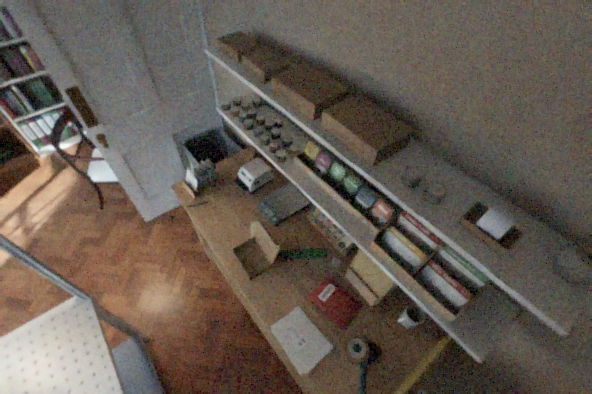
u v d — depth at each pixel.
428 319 1.280
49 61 1.482
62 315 1.342
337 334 1.240
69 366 1.208
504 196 0.795
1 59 2.555
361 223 1.126
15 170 3.070
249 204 1.682
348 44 0.979
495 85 0.683
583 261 0.593
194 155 2.336
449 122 0.824
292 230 1.573
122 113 1.902
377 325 1.264
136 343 1.804
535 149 0.678
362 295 1.332
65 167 3.103
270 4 1.201
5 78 2.604
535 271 0.654
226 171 1.846
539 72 0.603
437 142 0.887
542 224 0.737
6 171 3.060
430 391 1.711
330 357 1.183
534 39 0.583
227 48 1.272
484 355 0.834
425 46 0.774
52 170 3.073
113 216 2.700
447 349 1.201
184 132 2.295
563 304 0.605
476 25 0.655
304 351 1.187
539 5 0.552
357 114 0.919
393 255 1.019
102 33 1.553
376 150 0.813
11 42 2.466
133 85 1.830
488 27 0.638
